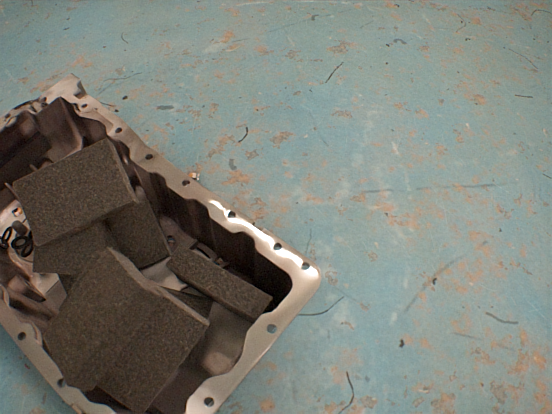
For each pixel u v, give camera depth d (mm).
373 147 579
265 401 402
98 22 757
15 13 795
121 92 642
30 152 500
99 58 693
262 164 561
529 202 531
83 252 385
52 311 438
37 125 493
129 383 333
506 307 452
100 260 342
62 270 381
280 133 592
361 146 579
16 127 477
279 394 406
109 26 748
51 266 380
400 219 516
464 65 685
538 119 618
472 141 588
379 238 502
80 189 365
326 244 497
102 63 685
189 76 660
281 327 335
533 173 558
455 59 693
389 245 497
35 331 339
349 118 609
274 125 600
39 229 358
